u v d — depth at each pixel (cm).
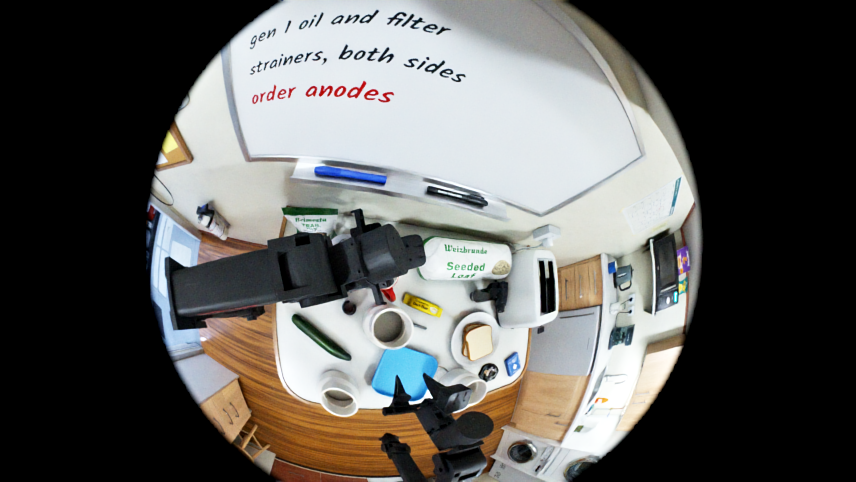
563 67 10.7
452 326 62.5
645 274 74.5
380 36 11.2
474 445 15.7
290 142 26.5
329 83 17.1
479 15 7.4
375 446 85.3
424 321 59.8
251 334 83.1
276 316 43.3
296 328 45.0
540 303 54.2
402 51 13.9
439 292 64.0
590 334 90.2
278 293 14.4
